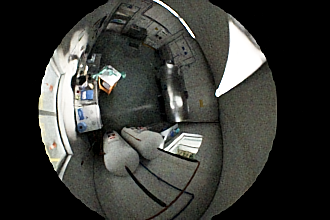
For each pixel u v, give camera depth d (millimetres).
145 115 3076
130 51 2582
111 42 1779
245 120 228
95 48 1315
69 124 486
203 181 505
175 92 2851
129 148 902
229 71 242
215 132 1776
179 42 3255
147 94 3243
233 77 222
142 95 3037
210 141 1436
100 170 785
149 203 316
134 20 1294
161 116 3817
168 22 1690
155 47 3642
